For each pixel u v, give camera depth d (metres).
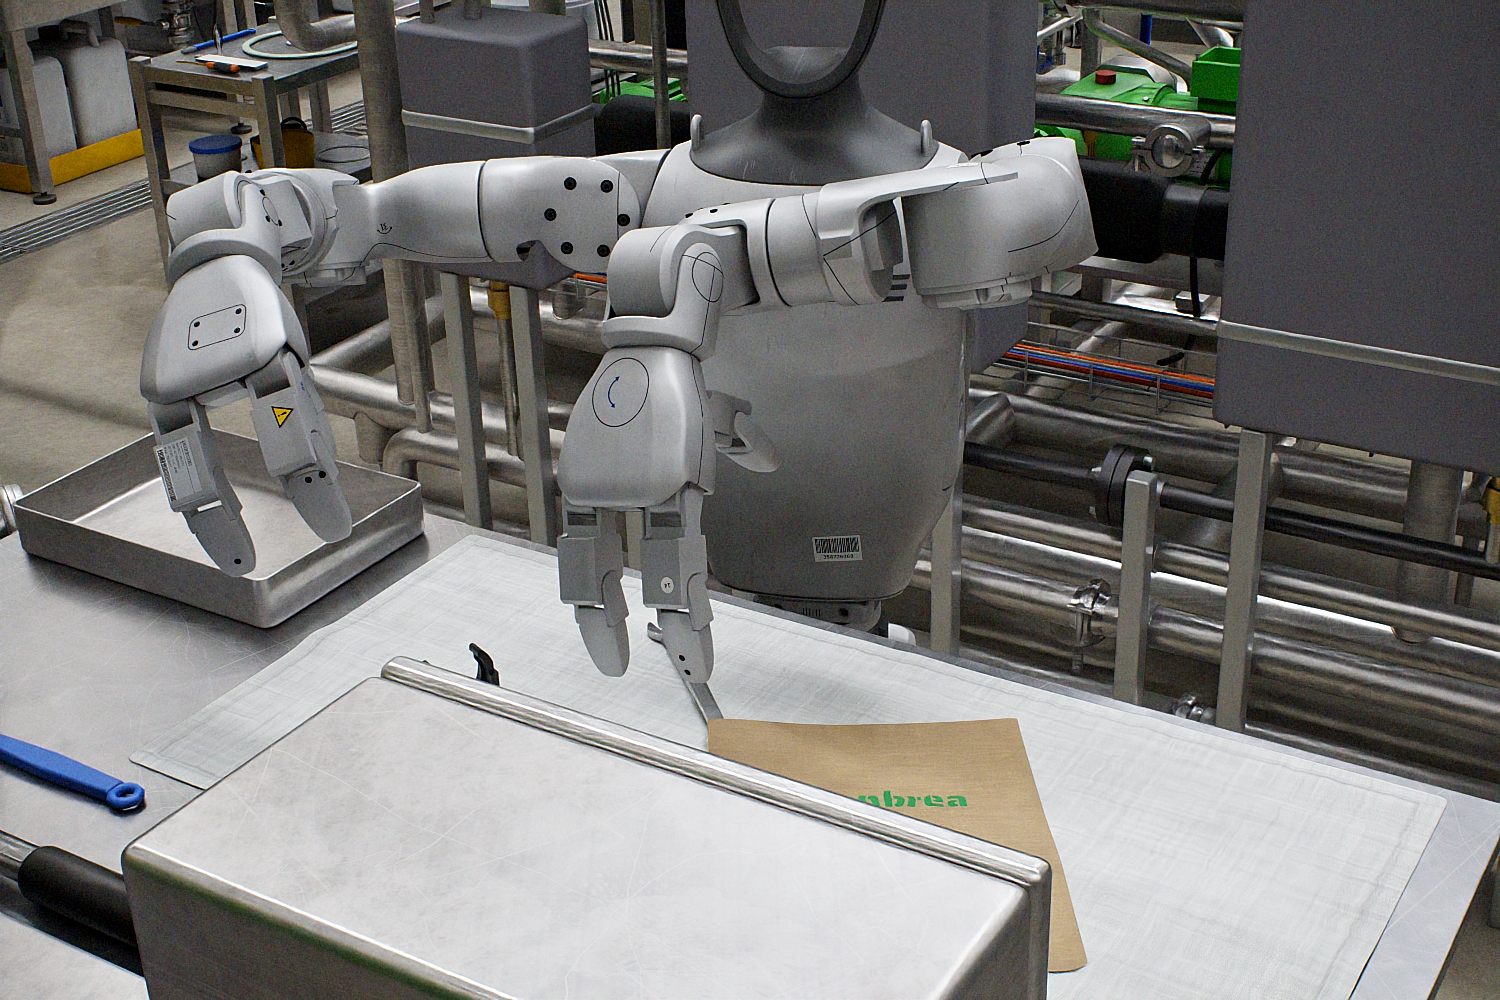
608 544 1.043
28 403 3.818
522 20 2.612
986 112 2.222
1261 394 2.178
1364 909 0.920
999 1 2.186
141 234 4.717
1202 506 2.335
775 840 0.497
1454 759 2.605
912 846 0.498
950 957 0.455
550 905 0.477
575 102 2.634
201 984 0.506
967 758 1.038
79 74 5.121
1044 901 0.486
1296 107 2.031
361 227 1.285
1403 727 2.676
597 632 1.052
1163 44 6.070
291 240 1.142
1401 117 1.980
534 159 1.276
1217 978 0.880
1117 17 6.405
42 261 4.563
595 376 1.042
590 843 0.499
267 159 3.627
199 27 5.594
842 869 0.486
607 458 1.021
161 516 1.322
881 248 1.040
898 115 2.276
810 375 1.231
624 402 1.023
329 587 1.220
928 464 1.269
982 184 1.018
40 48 5.155
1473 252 1.996
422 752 0.538
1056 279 3.386
